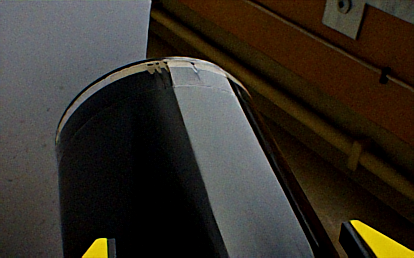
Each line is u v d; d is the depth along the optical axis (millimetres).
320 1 539
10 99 215
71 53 219
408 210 519
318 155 601
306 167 577
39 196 244
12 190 235
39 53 212
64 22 211
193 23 759
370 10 493
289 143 615
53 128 231
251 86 648
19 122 221
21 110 219
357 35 506
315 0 544
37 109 223
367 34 500
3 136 221
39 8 204
